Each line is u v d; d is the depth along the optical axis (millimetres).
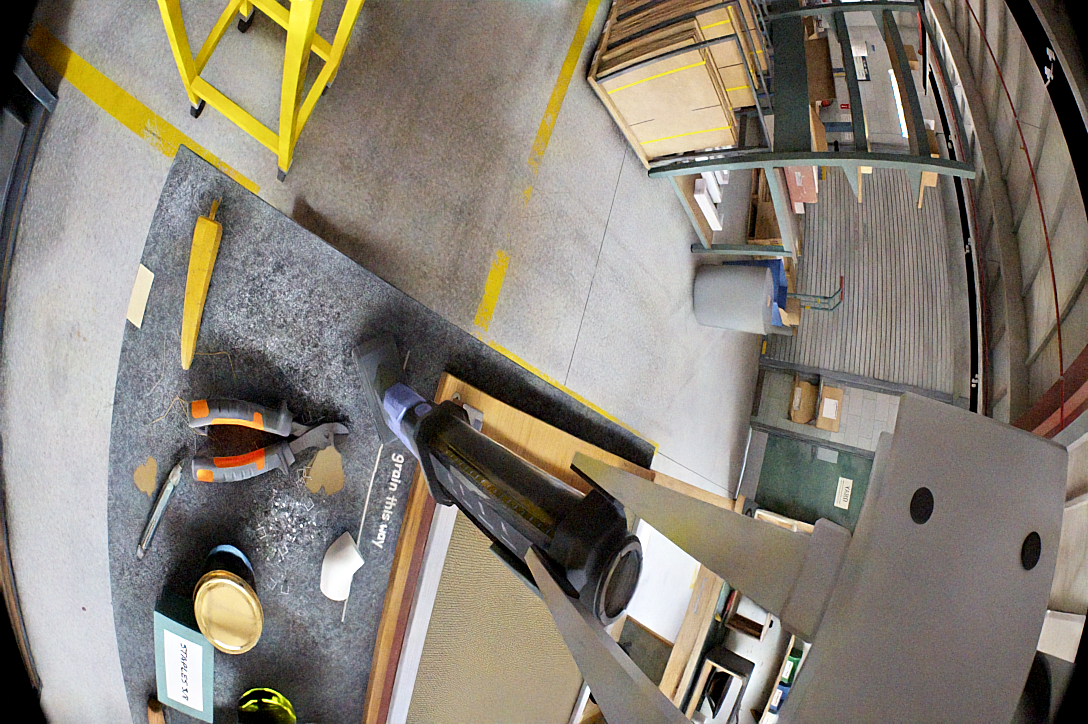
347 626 375
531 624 582
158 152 552
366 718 372
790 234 1981
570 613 125
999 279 1849
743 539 92
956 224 2469
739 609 1849
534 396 572
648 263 2315
